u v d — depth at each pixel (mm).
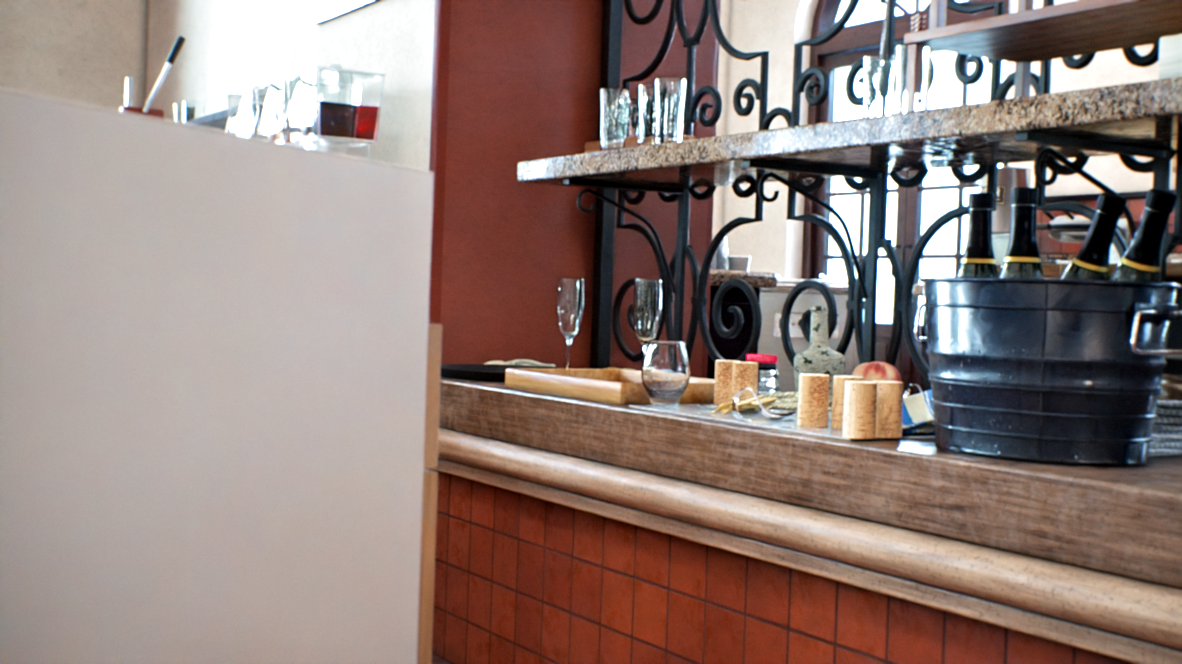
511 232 3706
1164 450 1980
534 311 3749
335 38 4253
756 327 3250
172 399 717
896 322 2868
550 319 3775
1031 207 1893
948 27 2298
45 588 641
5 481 617
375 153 3982
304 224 818
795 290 3135
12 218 615
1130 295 1785
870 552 1921
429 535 974
